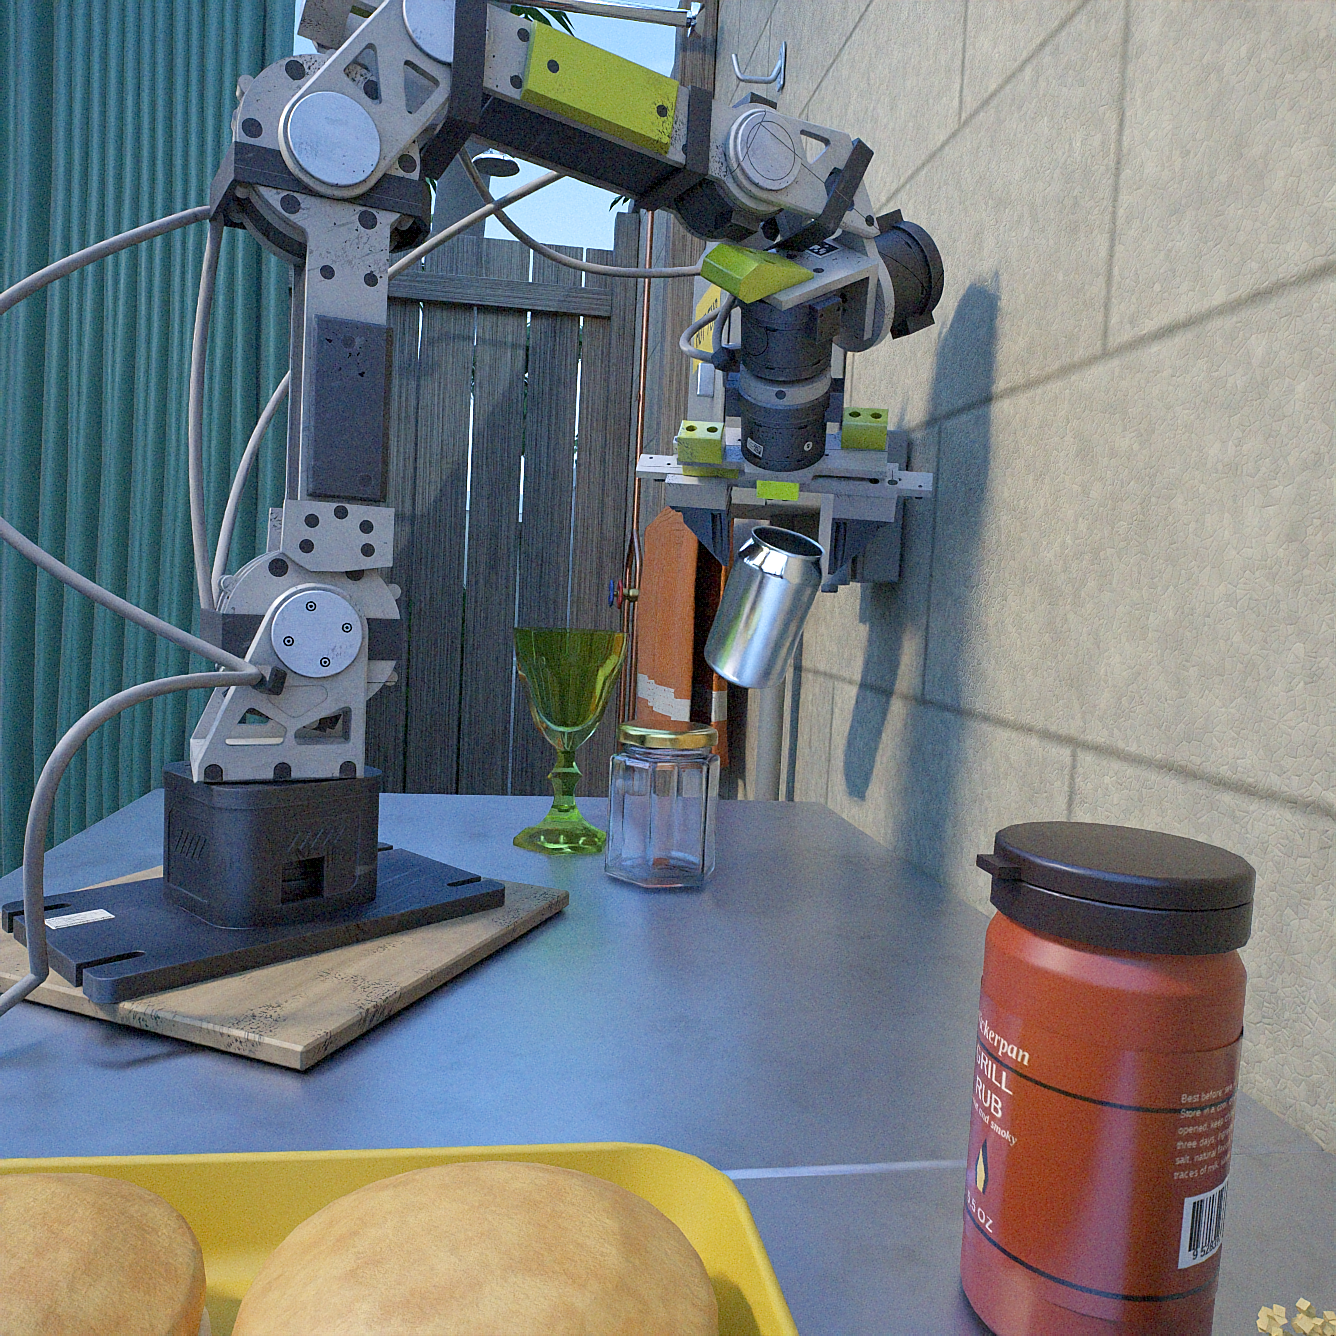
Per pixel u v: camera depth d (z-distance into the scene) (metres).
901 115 0.827
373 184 0.479
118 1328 0.191
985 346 0.664
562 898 0.580
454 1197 0.223
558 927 0.557
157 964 0.420
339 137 0.466
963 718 0.674
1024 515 0.605
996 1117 0.255
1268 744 0.404
